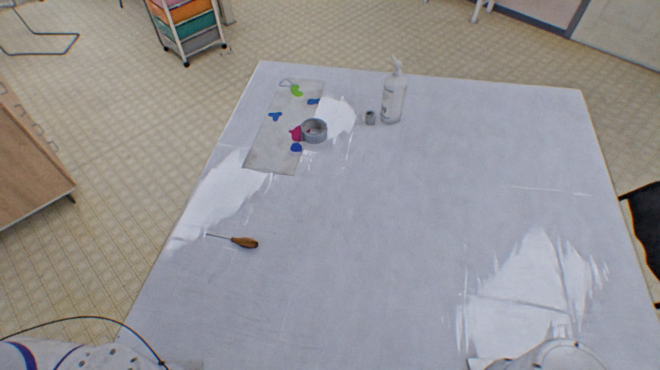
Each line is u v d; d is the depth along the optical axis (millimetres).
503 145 1476
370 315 1088
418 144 1496
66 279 1996
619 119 2583
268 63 1867
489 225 1258
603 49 3034
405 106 1634
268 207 1333
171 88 2966
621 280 1128
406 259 1192
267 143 1525
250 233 1270
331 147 1502
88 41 3426
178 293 1149
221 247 1241
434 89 1700
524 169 1399
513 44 3171
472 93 1674
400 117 1561
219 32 3155
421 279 1150
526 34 3254
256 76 1805
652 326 1045
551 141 1480
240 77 3024
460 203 1316
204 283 1166
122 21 3626
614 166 2334
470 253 1197
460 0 3652
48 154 2025
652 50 2809
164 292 1153
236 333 1070
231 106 2809
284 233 1266
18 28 3604
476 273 1156
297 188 1381
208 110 2790
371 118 1539
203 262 1210
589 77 2869
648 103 2670
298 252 1220
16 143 1876
